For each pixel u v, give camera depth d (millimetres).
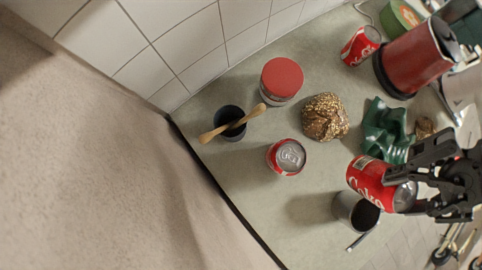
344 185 407
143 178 179
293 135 418
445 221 137
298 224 401
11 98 57
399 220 394
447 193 122
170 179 243
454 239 1049
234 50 373
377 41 315
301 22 433
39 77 91
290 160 295
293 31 440
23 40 75
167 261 123
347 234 396
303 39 438
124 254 92
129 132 214
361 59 378
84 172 104
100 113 170
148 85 286
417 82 330
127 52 197
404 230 1236
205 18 237
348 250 387
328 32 440
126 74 228
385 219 396
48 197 64
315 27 441
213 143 419
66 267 50
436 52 226
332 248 394
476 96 269
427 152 122
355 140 415
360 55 364
